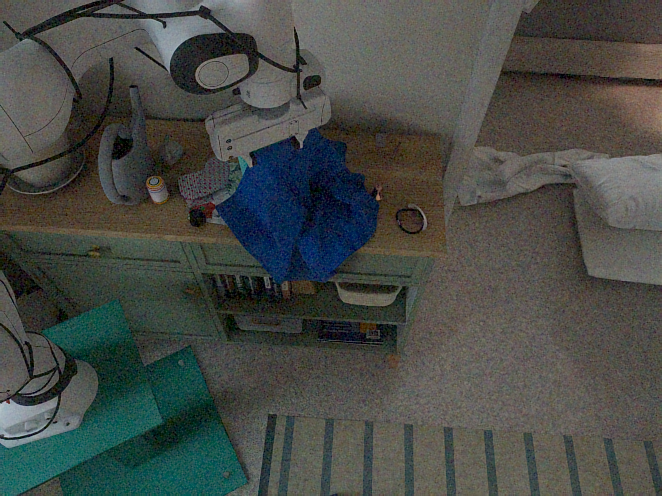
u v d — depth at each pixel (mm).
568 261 2091
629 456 1698
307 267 1238
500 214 2207
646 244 1969
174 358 1839
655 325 1950
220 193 1230
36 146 619
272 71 716
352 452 1690
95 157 1288
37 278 1422
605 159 2067
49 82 604
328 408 1768
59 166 1197
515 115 2520
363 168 1284
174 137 1327
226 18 633
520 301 1993
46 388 1030
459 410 1772
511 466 1676
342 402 1780
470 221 2186
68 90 644
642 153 2403
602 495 1635
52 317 1855
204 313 1555
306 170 1148
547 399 1797
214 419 1731
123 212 1202
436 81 1222
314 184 1216
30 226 1179
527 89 2618
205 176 1227
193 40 626
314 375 1827
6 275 1885
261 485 1634
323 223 1188
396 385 1814
